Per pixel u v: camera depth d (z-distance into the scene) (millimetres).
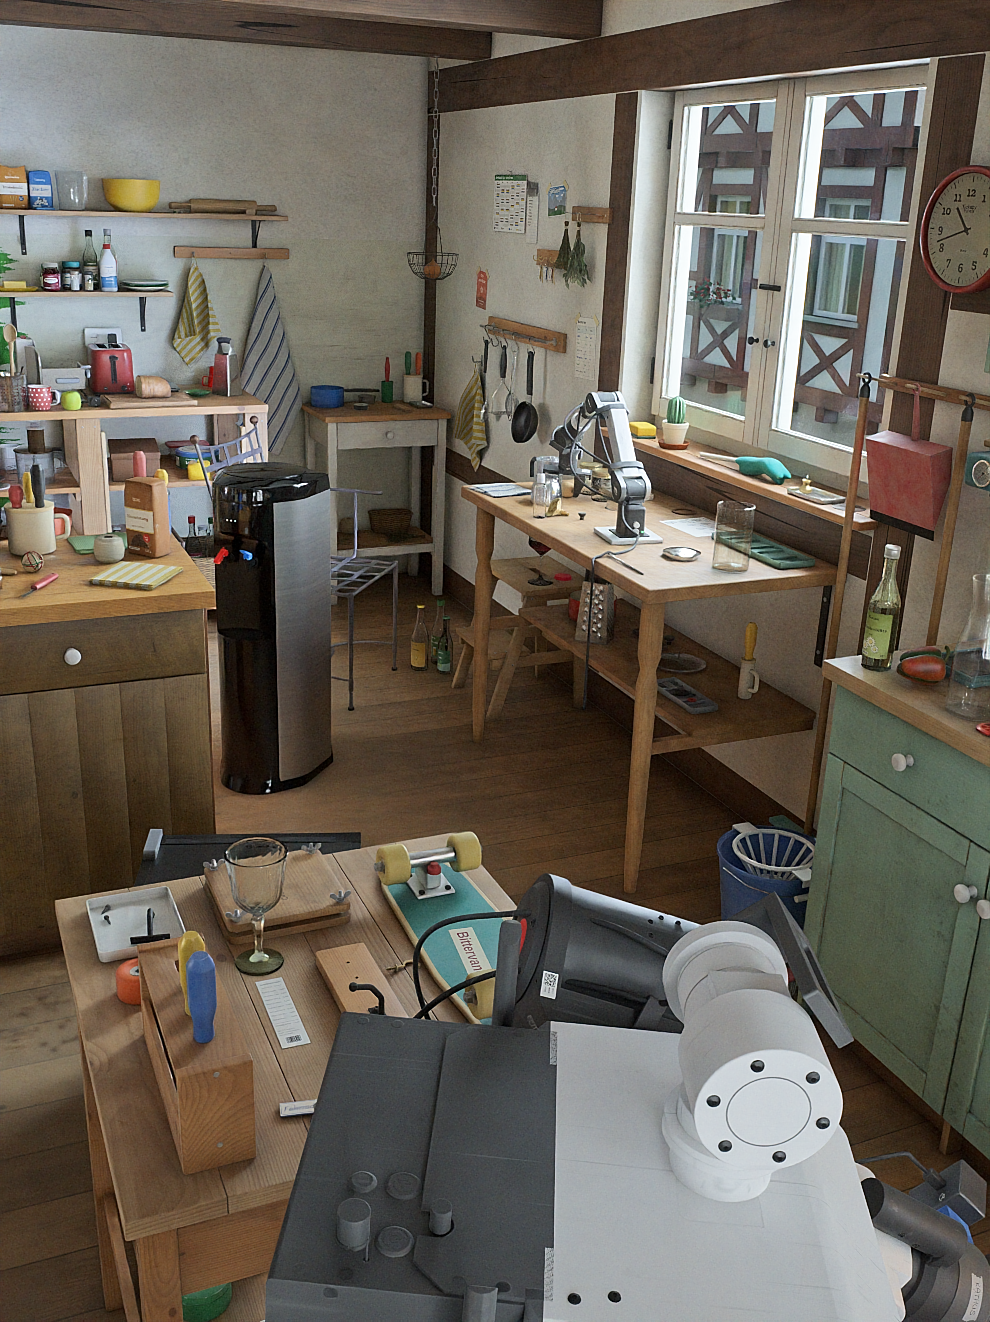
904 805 2495
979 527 2870
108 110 5089
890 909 2577
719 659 3870
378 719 4514
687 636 4067
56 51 4947
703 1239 590
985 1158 2469
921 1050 2533
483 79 5027
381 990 1664
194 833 3088
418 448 6016
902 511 2952
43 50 4928
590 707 4692
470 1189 610
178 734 2989
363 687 4801
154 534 3081
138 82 5099
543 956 799
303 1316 559
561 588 4459
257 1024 1615
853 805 2653
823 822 2740
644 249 4149
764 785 3758
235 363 5261
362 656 5120
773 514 3577
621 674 3717
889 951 2594
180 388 5436
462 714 4585
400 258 5762
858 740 2604
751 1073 551
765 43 3385
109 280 5134
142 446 5152
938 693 2481
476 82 5091
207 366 5575
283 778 3945
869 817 2609
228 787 3941
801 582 3257
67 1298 2117
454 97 5306
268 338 5550
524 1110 666
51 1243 2226
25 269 5157
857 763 2614
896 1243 1007
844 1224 625
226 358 5227
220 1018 1420
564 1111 667
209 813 3087
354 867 2001
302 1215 589
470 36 4885
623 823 3826
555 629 4084
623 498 3472
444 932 1813
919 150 2915
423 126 5611
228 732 3891
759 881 3043
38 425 4962
